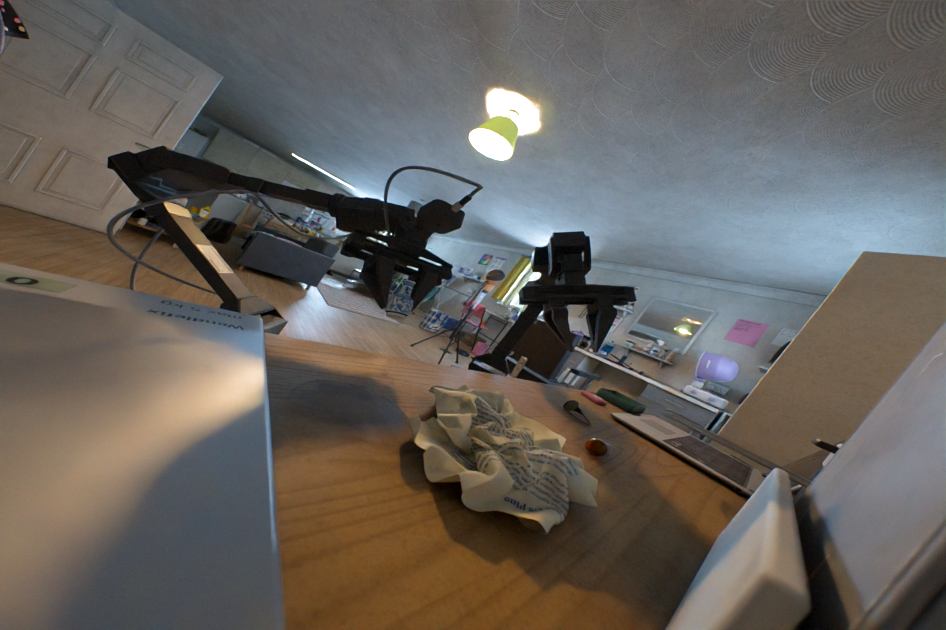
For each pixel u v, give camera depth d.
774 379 0.743
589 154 1.867
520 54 1.362
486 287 2.828
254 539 0.081
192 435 0.105
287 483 0.135
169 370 0.134
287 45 2.058
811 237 1.772
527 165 2.314
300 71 2.334
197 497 0.085
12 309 0.131
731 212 1.851
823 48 0.904
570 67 1.322
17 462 0.075
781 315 2.579
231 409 0.126
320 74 2.255
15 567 0.058
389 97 2.173
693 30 0.996
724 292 2.934
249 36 2.144
